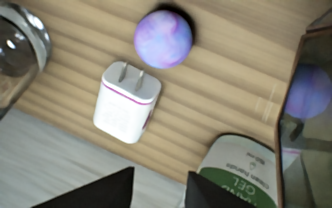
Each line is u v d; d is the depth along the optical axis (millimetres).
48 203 118
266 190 356
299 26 323
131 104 378
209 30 350
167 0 351
